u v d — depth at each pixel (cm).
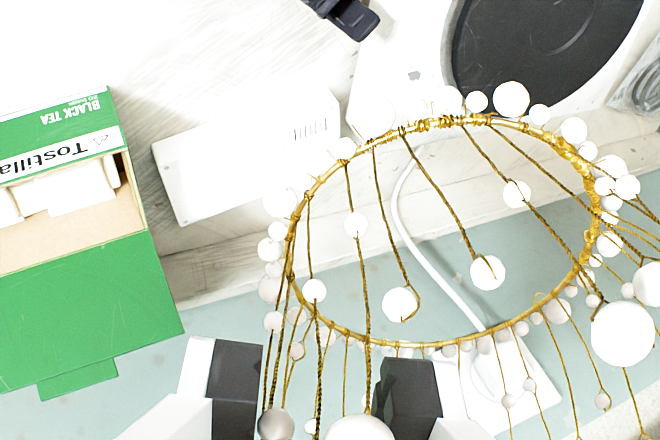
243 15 37.9
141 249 38.3
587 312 56.1
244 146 42.9
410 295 11.8
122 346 34.9
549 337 53.5
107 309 35.9
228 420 10.9
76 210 39.5
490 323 53.7
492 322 53.8
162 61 37.7
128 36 35.2
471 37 38.1
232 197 46.1
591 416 48.5
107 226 38.8
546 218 64.0
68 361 33.9
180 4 35.3
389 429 10.2
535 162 14.7
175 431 9.7
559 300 21.6
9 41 31.6
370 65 41.5
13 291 35.5
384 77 40.3
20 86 34.0
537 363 50.5
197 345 11.6
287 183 47.8
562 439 46.7
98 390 43.7
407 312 11.7
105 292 36.5
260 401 45.5
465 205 60.9
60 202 38.1
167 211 47.6
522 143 63.6
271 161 45.2
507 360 47.4
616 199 18.4
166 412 10.1
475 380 48.5
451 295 52.2
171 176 41.8
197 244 52.1
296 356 20.2
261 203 52.0
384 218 14.2
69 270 36.8
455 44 38.5
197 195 44.3
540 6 38.7
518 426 47.1
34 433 40.3
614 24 43.7
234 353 11.6
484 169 63.9
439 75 41.3
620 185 14.1
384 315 52.6
